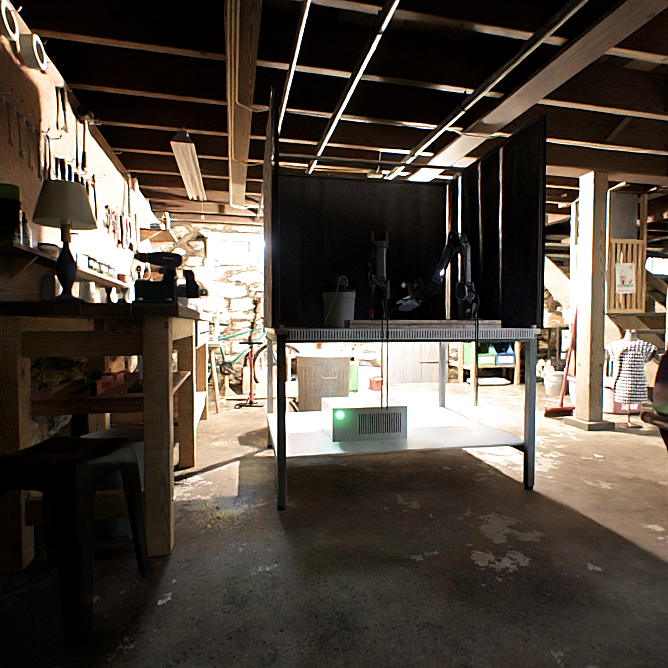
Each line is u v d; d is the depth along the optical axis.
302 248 2.974
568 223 6.436
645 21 1.713
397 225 3.098
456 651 1.102
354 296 2.402
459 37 2.212
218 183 3.990
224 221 5.211
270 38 2.020
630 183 3.790
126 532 1.704
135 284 1.604
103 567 1.480
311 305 2.994
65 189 1.452
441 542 1.652
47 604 1.284
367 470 2.466
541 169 2.116
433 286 2.231
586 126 2.912
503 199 2.452
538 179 2.120
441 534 1.715
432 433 2.382
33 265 1.745
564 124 2.873
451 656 1.085
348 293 2.359
